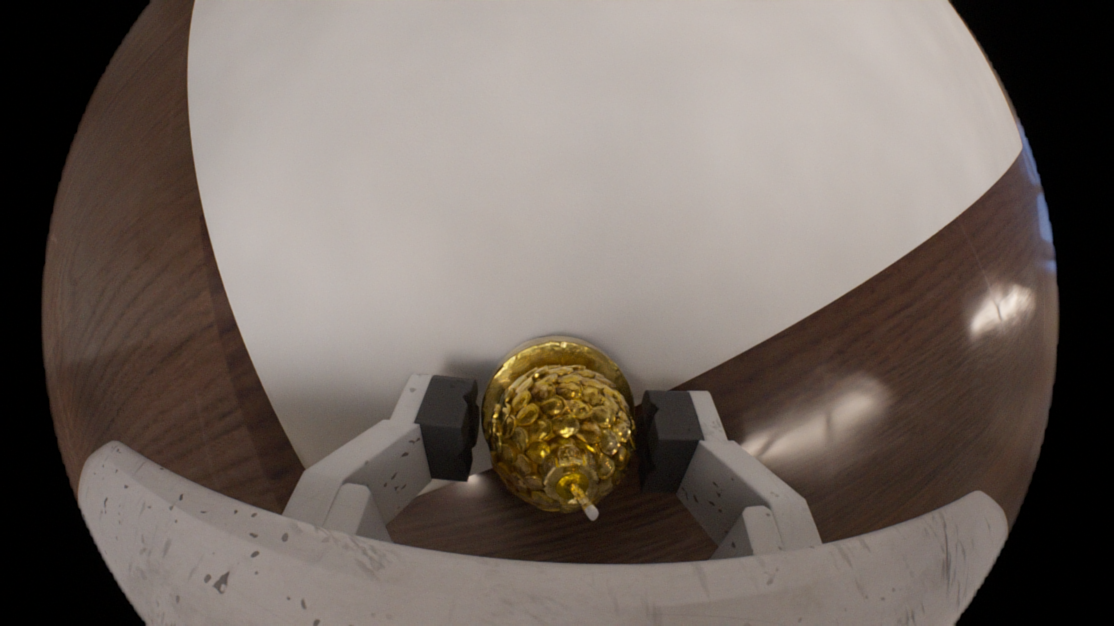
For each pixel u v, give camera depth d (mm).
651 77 103
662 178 105
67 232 95
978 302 115
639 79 103
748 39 102
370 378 107
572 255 106
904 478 120
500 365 99
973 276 114
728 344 110
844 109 105
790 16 102
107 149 95
